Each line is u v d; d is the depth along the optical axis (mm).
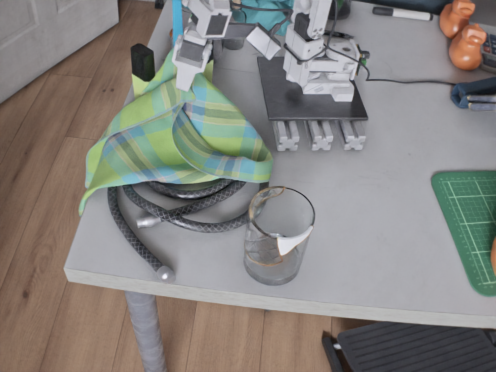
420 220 725
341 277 656
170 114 774
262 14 1024
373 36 1028
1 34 1719
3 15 1684
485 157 822
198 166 718
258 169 713
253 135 762
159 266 629
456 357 1247
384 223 717
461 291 652
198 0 613
